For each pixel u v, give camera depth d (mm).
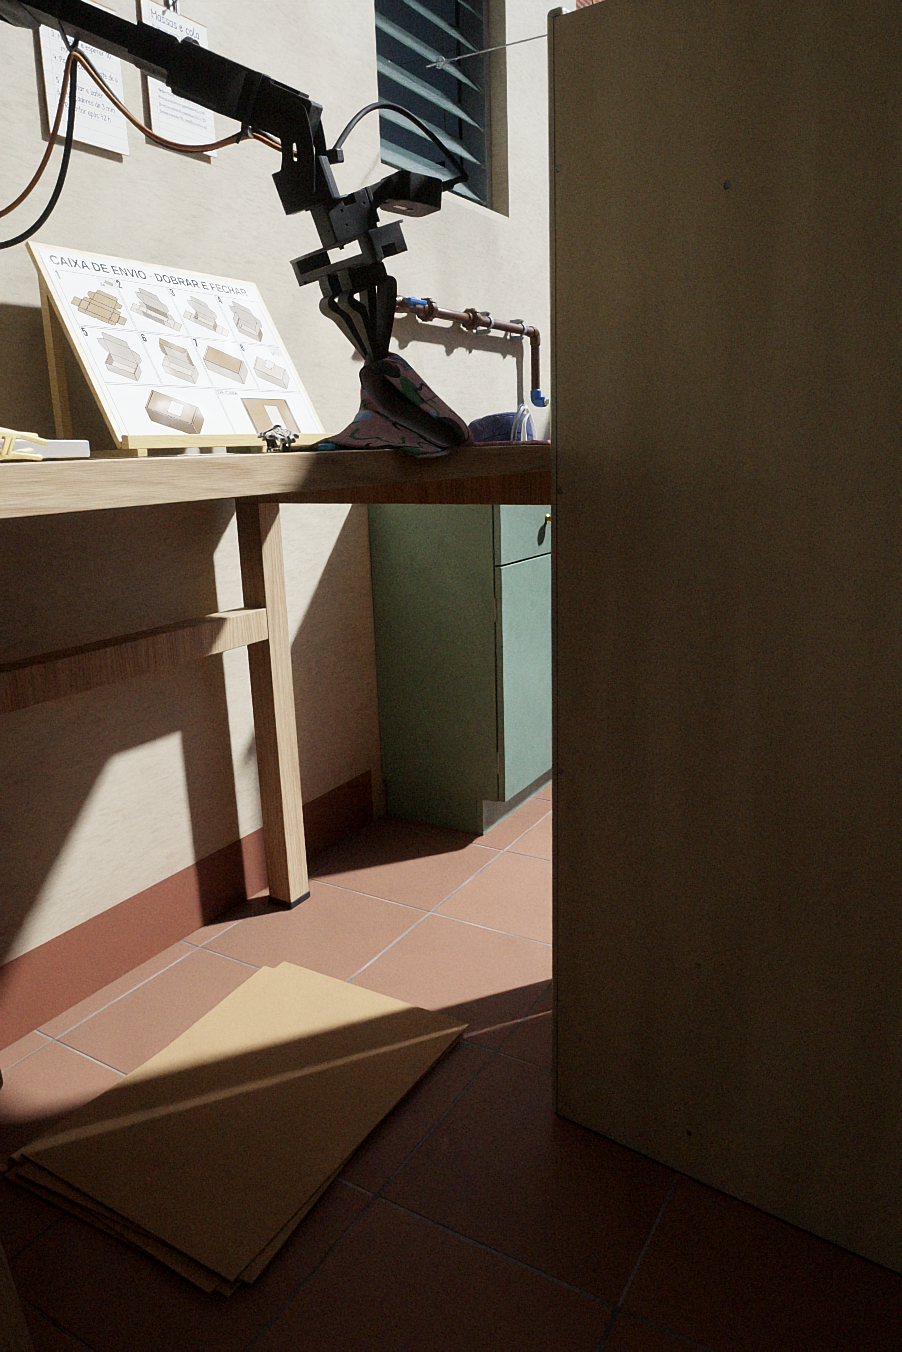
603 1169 1073
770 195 775
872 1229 921
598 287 891
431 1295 915
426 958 1539
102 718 1425
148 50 713
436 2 2670
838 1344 845
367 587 2006
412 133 2806
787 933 912
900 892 834
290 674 1650
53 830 1366
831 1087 917
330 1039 1306
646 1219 999
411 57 2750
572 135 873
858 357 761
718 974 972
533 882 1798
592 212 878
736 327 818
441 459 801
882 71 703
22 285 1232
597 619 972
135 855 1510
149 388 1247
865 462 775
